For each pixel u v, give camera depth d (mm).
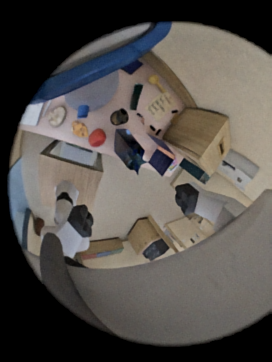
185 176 2228
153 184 2006
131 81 180
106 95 122
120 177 1368
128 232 2631
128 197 1750
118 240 2279
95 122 213
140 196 1970
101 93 100
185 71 159
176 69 160
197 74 154
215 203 53
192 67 129
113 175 1260
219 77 124
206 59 76
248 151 389
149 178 1817
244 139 335
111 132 281
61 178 287
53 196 267
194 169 1552
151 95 267
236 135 361
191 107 372
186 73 167
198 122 340
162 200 2694
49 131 86
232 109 227
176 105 362
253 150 342
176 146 386
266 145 231
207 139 310
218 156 419
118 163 1205
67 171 305
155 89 254
